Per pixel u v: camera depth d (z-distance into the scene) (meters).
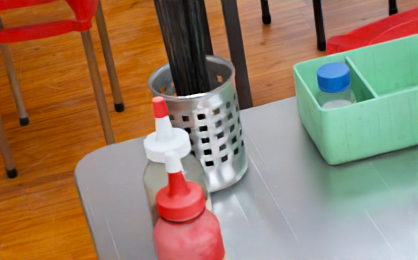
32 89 3.270
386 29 2.219
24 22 3.663
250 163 1.382
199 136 1.299
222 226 1.284
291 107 1.478
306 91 1.359
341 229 1.245
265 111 1.479
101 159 1.442
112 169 1.419
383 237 1.222
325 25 3.324
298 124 1.440
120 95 3.061
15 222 2.717
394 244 1.210
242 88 2.383
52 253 2.590
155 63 3.288
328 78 1.344
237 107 1.326
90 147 2.953
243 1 3.544
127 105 3.107
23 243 2.640
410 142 1.351
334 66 1.364
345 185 1.314
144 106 3.089
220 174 1.328
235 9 2.296
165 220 1.068
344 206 1.280
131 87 3.189
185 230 1.063
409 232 1.223
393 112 1.327
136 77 3.234
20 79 3.334
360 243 1.220
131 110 3.081
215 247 1.078
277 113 1.471
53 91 3.240
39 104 3.189
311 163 1.362
